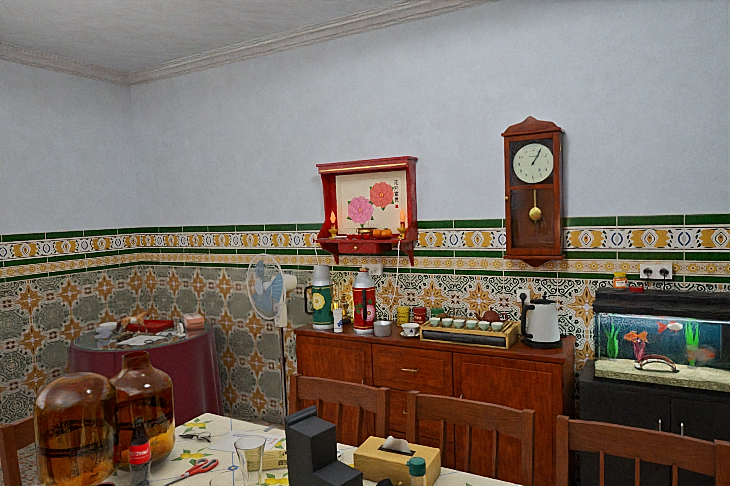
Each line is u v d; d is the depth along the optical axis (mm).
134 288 4250
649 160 2423
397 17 2983
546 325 2410
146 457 1449
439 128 2928
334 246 3277
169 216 4108
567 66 2570
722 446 1229
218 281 3878
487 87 2775
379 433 1684
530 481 1447
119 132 4141
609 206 2522
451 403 1603
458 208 2907
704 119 2305
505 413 1511
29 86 3538
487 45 2758
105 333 3392
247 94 3613
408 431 1647
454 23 2839
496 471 1526
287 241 3522
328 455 1329
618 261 2513
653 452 1322
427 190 2992
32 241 3545
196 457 1640
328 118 3293
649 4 2376
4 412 3389
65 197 3756
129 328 3653
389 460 1426
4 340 3390
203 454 1659
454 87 2866
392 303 3152
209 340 3468
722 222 2293
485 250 2838
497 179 2785
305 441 1304
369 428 2797
